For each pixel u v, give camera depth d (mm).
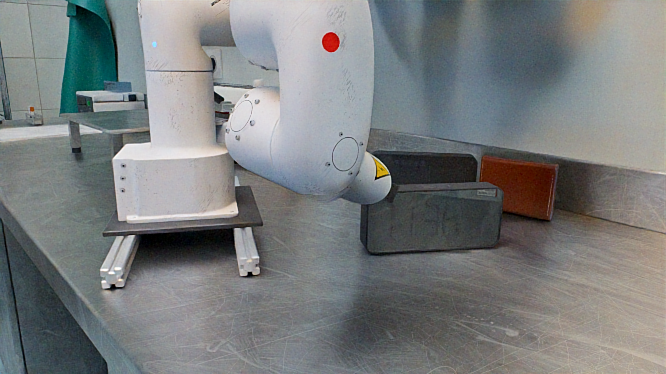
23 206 721
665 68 624
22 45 2339
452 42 849
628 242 610
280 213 705
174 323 409
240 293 463
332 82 335
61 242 584
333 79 335
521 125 779
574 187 719
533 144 769
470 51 826
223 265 525
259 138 374
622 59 659
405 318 422
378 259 547
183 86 572
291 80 333
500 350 377
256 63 396
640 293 474
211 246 578
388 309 437
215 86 1196
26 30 2338
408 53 924
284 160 357
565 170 725
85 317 449
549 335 399
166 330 398
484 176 717
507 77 784
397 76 952
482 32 804
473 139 848
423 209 556
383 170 465
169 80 568
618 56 662
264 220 673
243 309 433
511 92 783
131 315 421
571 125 722
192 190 583
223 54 1422
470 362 362
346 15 330
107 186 839
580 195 714
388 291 471
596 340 393
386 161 767
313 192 370
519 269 526
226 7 581
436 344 384
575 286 487
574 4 693
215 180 598
